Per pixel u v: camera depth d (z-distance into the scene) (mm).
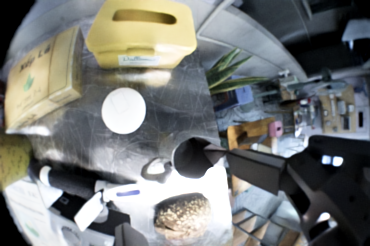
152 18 140
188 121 200
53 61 55
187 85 201
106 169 131
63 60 66
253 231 843
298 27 973
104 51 90
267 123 785
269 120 805
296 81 1094
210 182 219
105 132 134
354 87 775
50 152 79
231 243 260
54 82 63
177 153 179
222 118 1211
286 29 1134
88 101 120
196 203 174
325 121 1723
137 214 146
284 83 1209
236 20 341
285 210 1817
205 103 218
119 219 113
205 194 212
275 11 798
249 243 800
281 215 1738
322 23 576
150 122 168
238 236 1015
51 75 58
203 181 211
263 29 447
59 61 62
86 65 113
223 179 236
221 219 234
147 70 166
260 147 708
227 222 245
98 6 123
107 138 135
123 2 76
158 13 132
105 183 110
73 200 82
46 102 60
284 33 1263
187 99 200
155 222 159
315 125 2010
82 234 50
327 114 1586
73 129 107
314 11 447
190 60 205
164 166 108
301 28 967
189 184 196
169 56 141
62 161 92
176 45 118
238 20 340
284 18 883
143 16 129
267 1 659
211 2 242
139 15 124
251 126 672
